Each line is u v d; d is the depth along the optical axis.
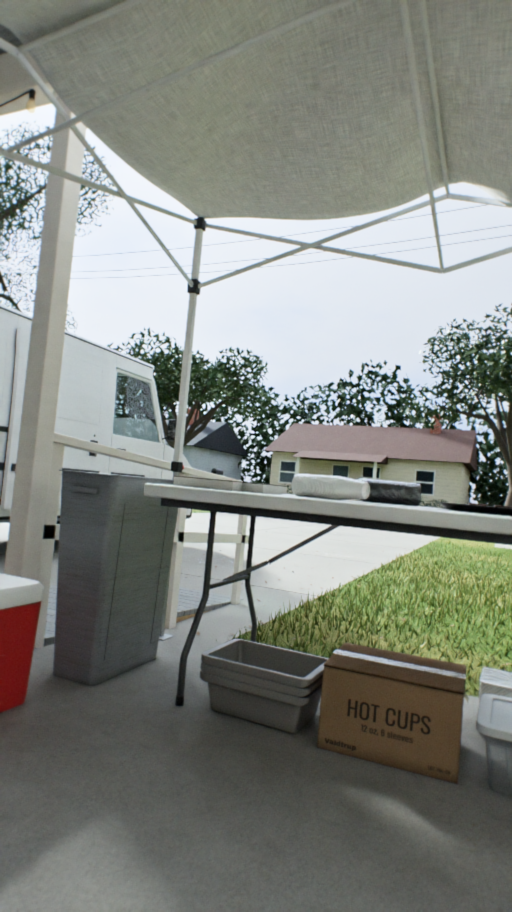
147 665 2.313
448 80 1.837
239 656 2.113
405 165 2.189
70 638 2.077
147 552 2.265
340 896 1.088
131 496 2.130
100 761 1.514
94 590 2.043
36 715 1.758
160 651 2.513
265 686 1.798
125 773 1.464
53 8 1.628
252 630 2.495
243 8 1.747
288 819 1.325
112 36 1.710
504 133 1.893
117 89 1.863
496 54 1.711
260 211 2.670
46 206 2.421
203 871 1.123
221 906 1.035
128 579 2.165
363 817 1.361
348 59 1.895
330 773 1.559
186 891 1.065
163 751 1.600
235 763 1.568
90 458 6.022
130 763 1.517
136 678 2.154
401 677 1.651
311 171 2.296
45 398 2.370
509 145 1.919
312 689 1.775
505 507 1.838
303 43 1.892
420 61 1.817
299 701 1.748
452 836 1.315
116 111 1.951
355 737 1.668
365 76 1.914
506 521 1.517
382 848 1.247
